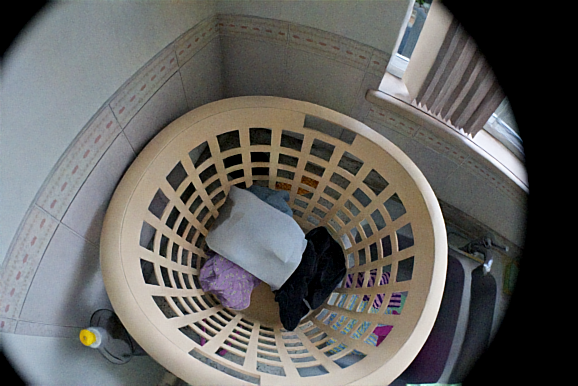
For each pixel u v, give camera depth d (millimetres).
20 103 152
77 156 253
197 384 223
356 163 598
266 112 404
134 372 651
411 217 346
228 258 469
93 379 409
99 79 242
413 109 387
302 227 582
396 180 364
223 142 686
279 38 396
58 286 272
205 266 473
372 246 680
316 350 354
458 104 307
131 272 297
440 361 426
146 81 316
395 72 428
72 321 313
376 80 384
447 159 436
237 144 699
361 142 378
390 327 595
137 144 362
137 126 344
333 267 485
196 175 451
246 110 401
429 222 306
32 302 222
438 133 383
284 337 480
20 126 163
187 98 444
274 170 511
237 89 559
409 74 374
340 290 478
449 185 491
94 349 403
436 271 266
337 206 503
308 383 238
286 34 382
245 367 267
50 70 169
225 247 467
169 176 501
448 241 548
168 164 383
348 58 373
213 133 417
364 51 344
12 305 186
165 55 325
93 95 245
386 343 260
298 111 392
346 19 311
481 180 411
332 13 312
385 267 719
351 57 368
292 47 406
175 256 562
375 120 466
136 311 256
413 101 398
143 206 355
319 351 346
